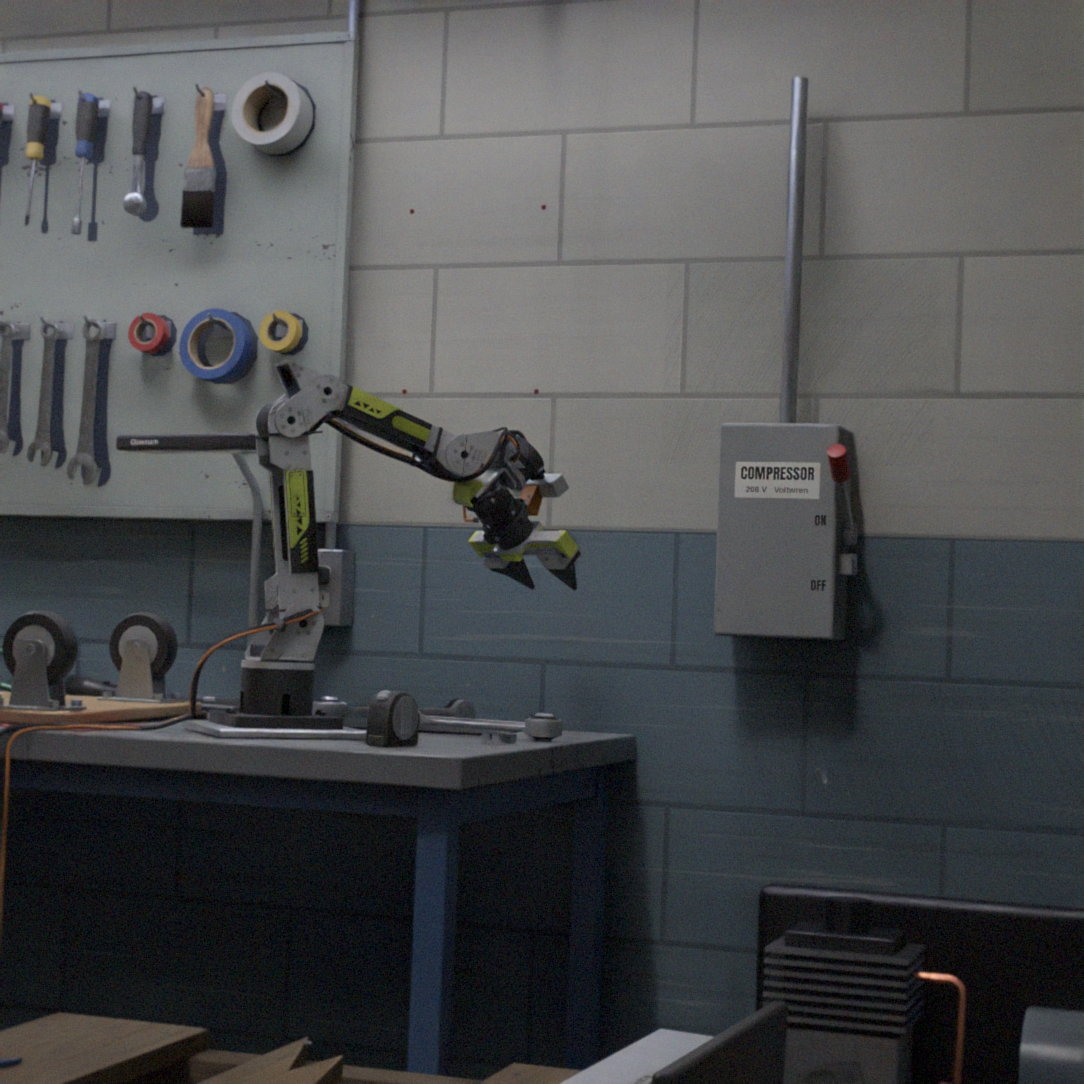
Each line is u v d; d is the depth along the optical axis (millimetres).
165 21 3352
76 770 2593
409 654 3156
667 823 3007
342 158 3175
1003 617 2862
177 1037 1606
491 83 3156
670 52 3063
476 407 3138
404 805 2443
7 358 3321
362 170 3221
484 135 3157
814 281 2974
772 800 2957
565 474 3085
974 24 2915
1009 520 2865
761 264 3001
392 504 3177
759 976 2768
